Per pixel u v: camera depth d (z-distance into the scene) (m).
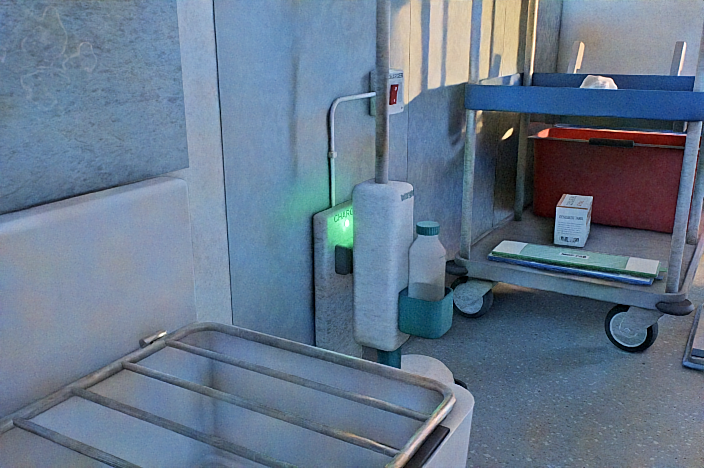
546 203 2.147
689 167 1.445
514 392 1.486
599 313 1.893
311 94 1.226
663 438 1.324
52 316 0.763
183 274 0.933
